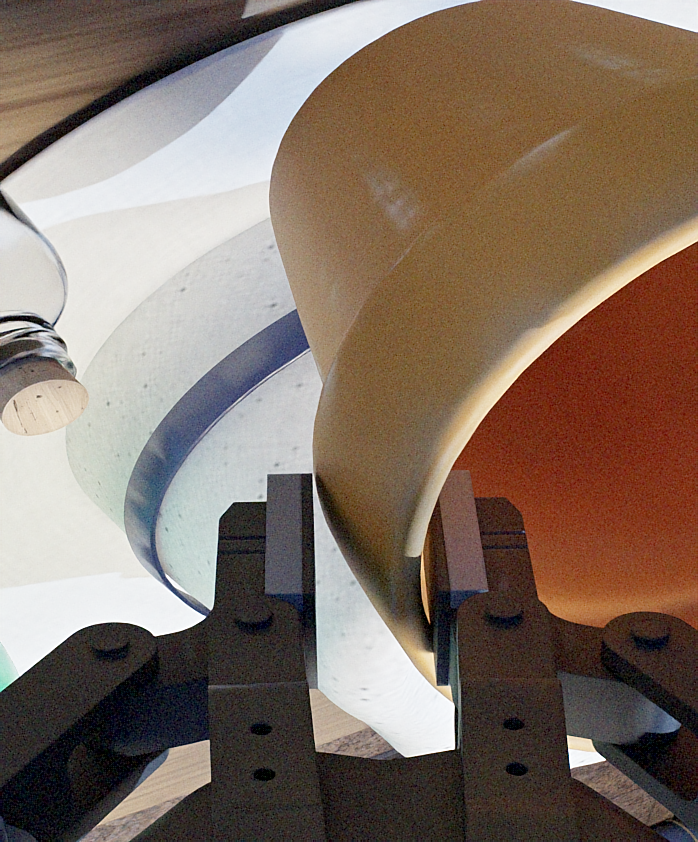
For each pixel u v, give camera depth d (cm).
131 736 25.8
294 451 43.1
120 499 47.6
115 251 44.4
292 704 23.6
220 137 42.9
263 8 40.9
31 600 53.4
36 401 32.2
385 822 22.5
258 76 41.7
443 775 23.2
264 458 43.4
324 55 42.2
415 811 22.6
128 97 40.4
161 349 45.6
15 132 40.4
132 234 44.2
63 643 25.5
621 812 22.7
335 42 42.0
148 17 39.7
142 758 26.1
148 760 26.2
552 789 22.2
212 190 44.3
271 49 41.1
